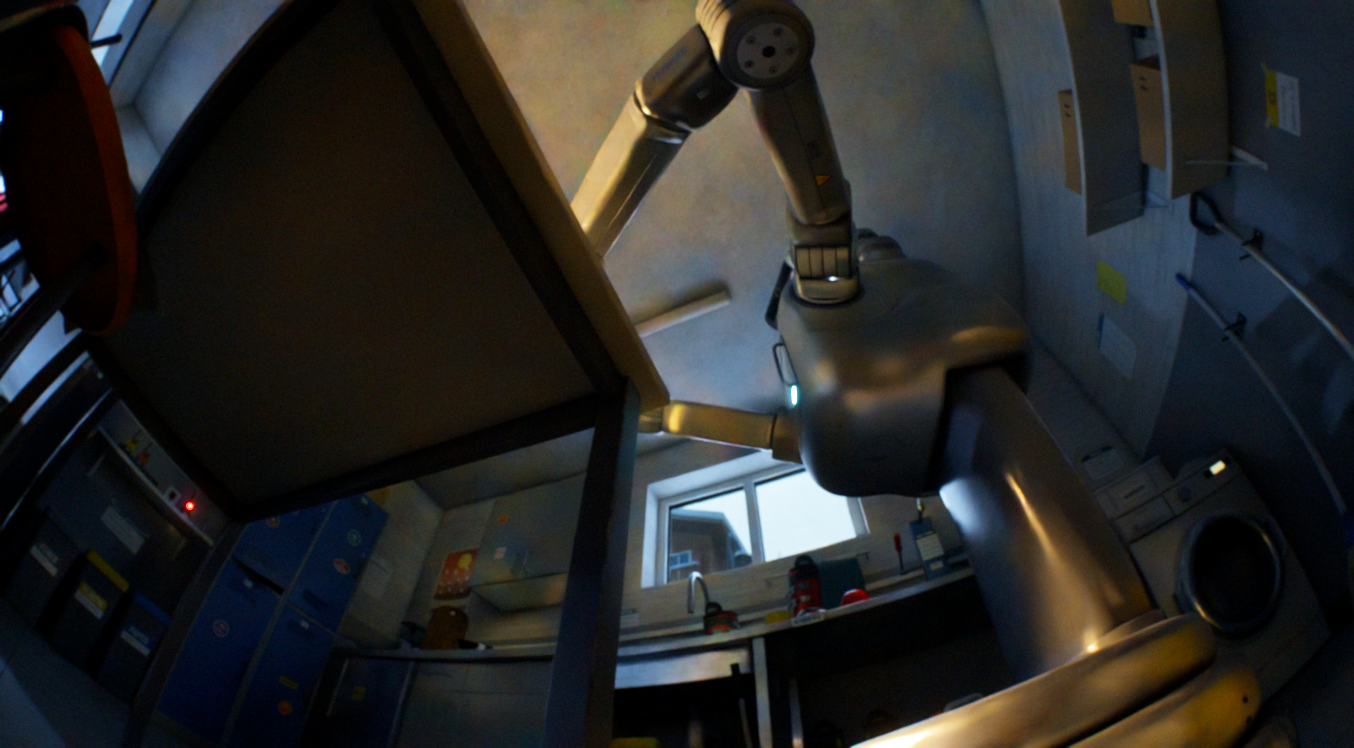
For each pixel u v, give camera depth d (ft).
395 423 2.342
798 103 1.657
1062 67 4.035
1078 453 5.787
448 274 1.825
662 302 8.387
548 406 2.219
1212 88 1.771
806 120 1.739
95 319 0.956
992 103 5.858
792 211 2.376
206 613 4.633
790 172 2.003
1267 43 0.972
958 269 7.659
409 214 1.671
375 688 5.795
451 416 2.288
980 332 2.114
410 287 1.862
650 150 1.822
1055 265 6.307
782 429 3.665
